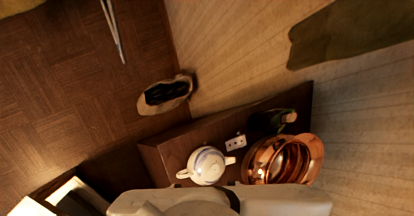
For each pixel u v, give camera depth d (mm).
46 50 806
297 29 251
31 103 872
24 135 919
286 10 378
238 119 377
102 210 1048
